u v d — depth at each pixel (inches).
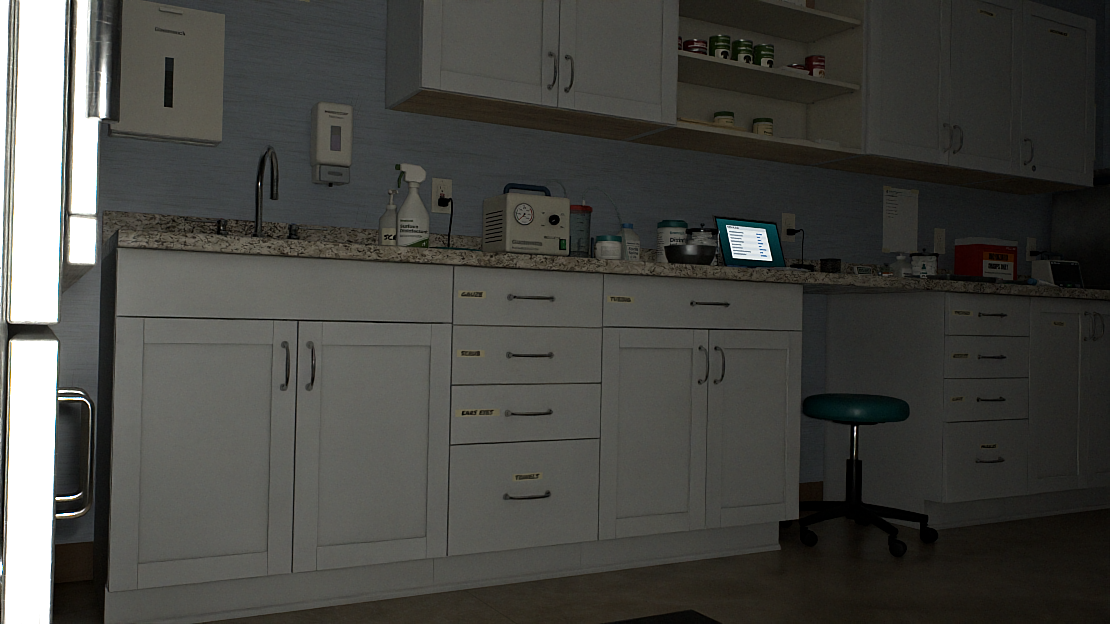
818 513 125.89
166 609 86.96
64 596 95.19
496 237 115.63
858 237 157.35
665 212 138.40
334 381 91.08
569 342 103.32
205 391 85.39
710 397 112.67
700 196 141.49
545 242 115.59
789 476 118.70
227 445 86.31
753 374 116.28
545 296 100.29
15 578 15.28
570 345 103.38
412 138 119.53
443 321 96.18
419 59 107.20
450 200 118.28
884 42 142.54
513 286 100.02
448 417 96.45
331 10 114.53
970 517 140.83
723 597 99.87
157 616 86.59
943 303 133.89
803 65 146.51
